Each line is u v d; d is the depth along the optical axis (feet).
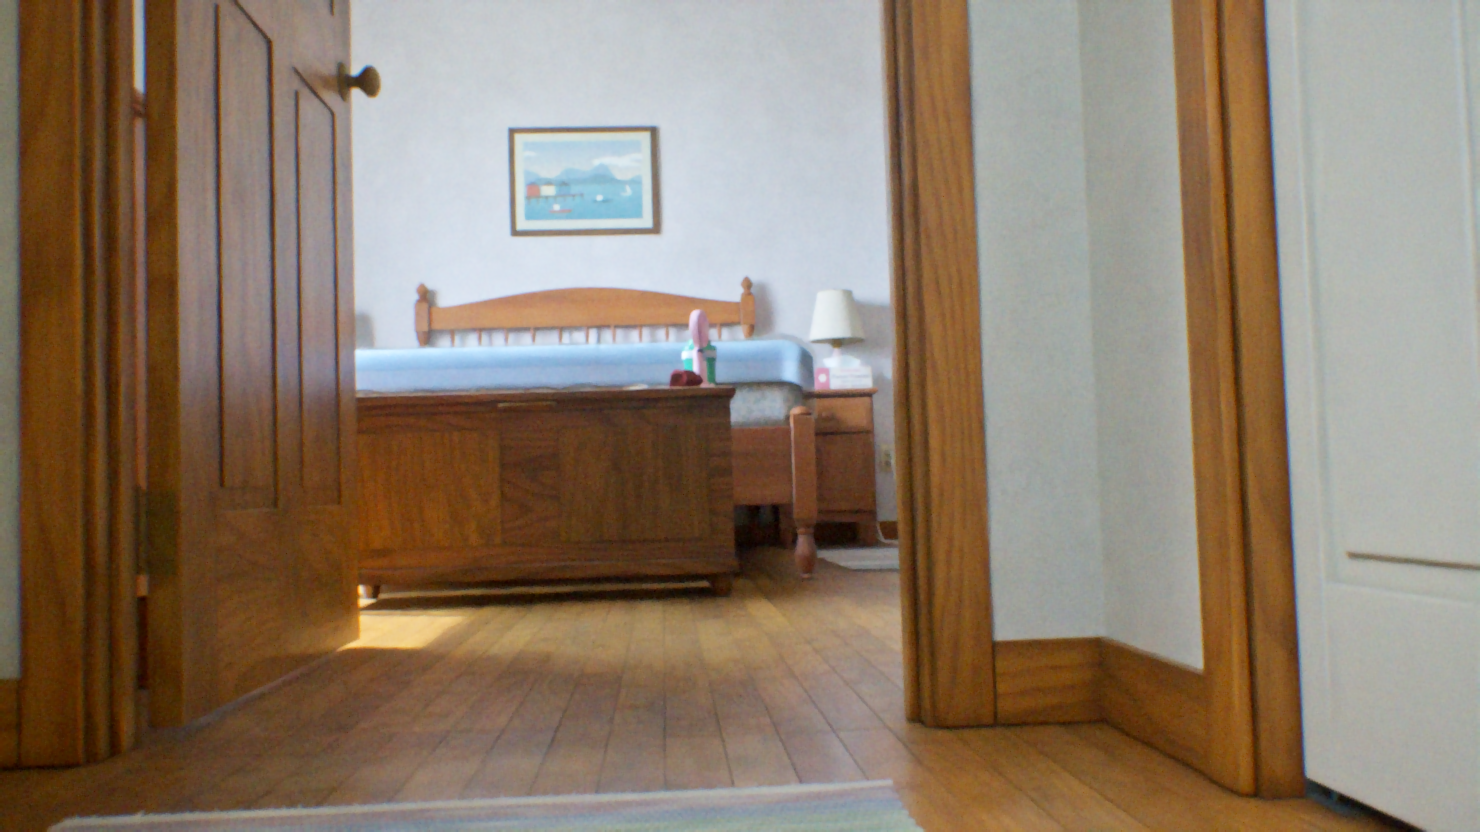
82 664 4.137
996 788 3.443
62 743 4.111
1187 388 3.647
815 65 18.166
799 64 18.153
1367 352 2.919
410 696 5.332
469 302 17.493
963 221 4.381
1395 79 2.780
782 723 4.474
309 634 6.180
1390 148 2.806
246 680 5.239
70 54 4.225
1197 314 3.447
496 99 17.863
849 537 17.812
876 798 3.290
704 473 9.675
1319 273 3.153
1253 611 3.275
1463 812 2.593
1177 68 3.533
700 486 9.668
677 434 9.678
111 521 4.308
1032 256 4.440
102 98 4.331
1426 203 2.680
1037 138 4.462
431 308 17.454
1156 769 3.607
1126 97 4.055
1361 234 2.930
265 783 3.778
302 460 6.167
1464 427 2.574
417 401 9.539
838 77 18.178
